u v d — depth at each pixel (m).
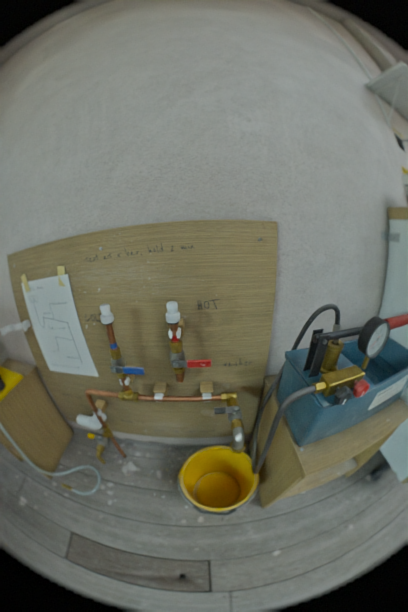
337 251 0.383
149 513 0.303
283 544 0.151
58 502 0.226
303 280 0.404
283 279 0.403
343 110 0.246
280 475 0.278
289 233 0.372
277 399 0.385
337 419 0.226
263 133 0.301
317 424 0.223
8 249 0.355
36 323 0.405
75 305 0.392
